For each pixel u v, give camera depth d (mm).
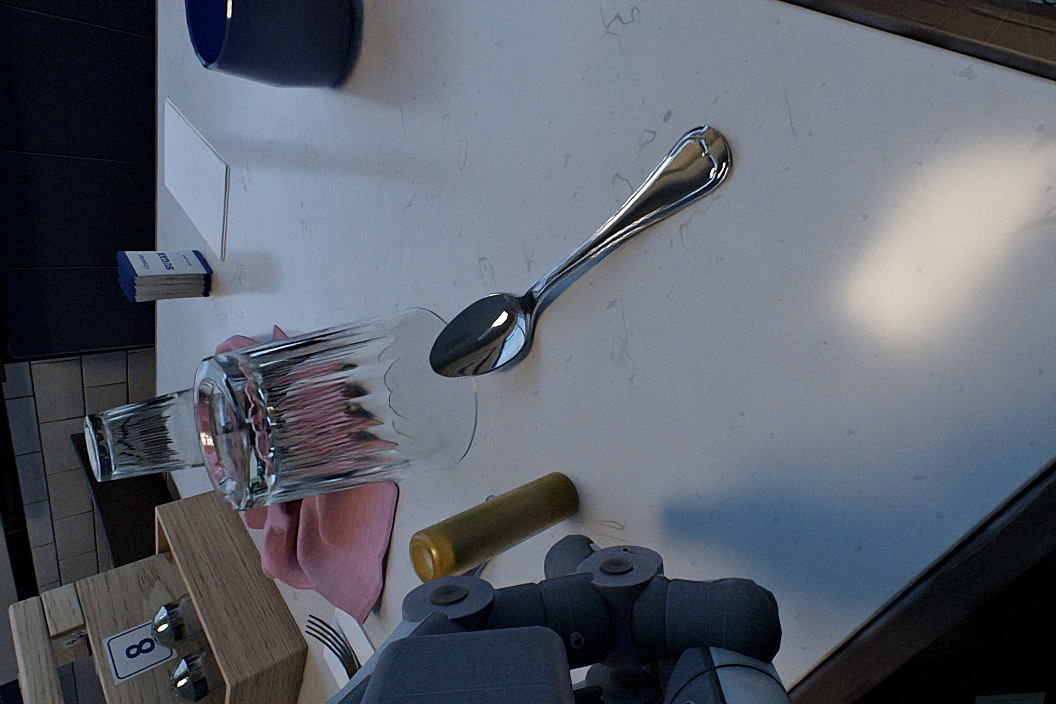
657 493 194
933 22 124
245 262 440
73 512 1327
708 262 169
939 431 134
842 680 159
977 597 134
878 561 147
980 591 133
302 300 376
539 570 244
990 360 125
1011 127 117
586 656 102
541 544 241
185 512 532
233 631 455
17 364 1055
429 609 100
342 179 316
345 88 300
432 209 261
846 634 156
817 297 149
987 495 129
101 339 1067
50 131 837
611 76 184
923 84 127
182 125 494
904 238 133
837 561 155
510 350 228
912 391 137
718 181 162
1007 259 121
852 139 138
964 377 129
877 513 146
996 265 122
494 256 236
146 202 975
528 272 223
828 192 143
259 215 407
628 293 191
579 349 210
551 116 204
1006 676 368
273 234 394
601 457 210
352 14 285
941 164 126
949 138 125
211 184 462
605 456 208
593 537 219
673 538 192
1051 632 348
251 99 388
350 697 75
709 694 86
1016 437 124
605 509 212
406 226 278
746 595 99
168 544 557
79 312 1014
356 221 312
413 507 312
